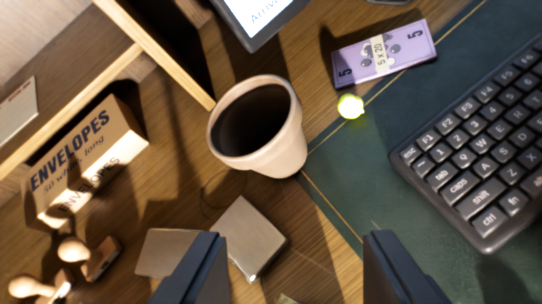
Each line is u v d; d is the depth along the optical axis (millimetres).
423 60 463
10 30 590
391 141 437
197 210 523
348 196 430
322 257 411
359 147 453
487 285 331
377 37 512
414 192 398
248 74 608
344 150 460
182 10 703
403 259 83
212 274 86
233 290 441
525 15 435
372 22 538
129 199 598
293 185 471
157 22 694
